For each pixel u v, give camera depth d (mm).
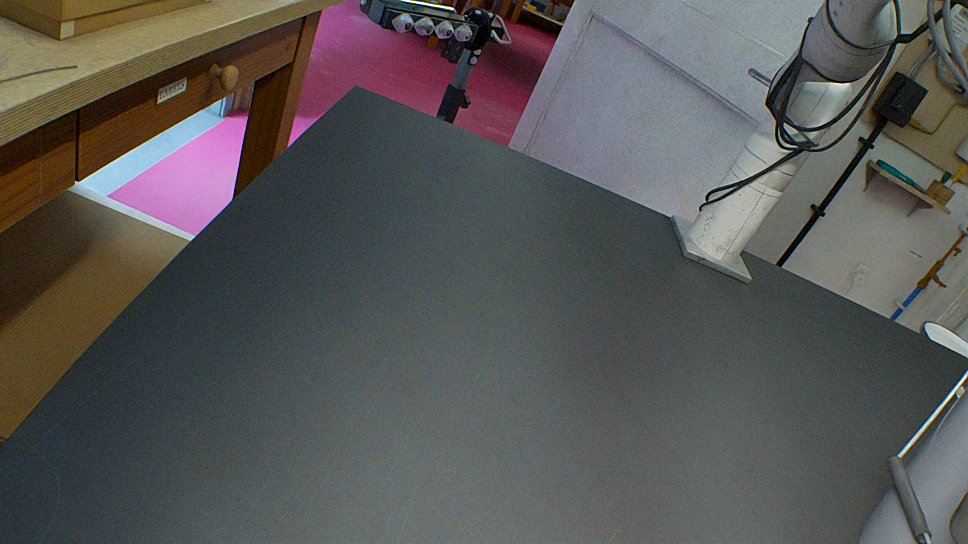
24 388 766
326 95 2816
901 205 2222
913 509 415
